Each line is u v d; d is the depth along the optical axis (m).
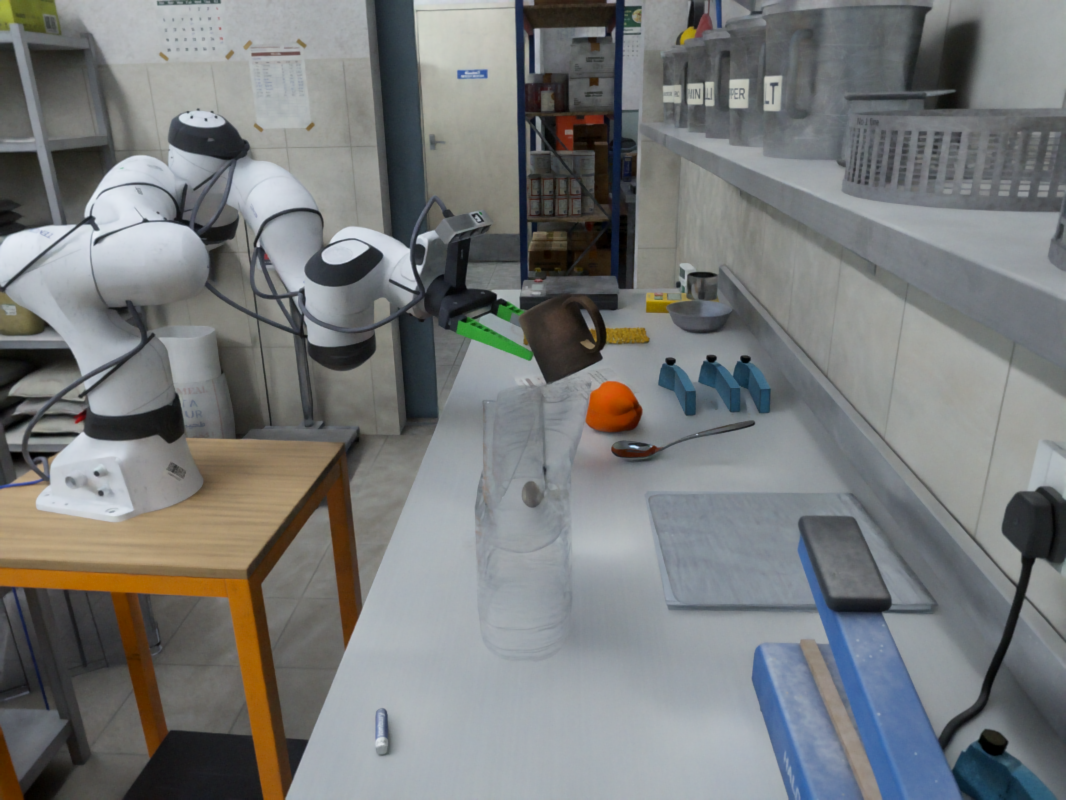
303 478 1.201
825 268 1.287
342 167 3.071
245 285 3.261
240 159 1.291
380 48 3.068
